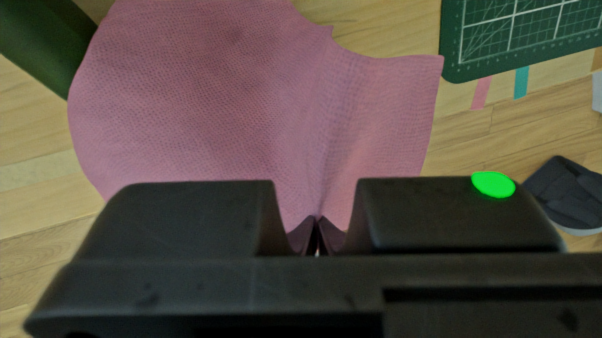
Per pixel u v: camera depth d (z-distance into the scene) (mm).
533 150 1697
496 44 285
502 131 1571
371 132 132
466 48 280
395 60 118
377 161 150
